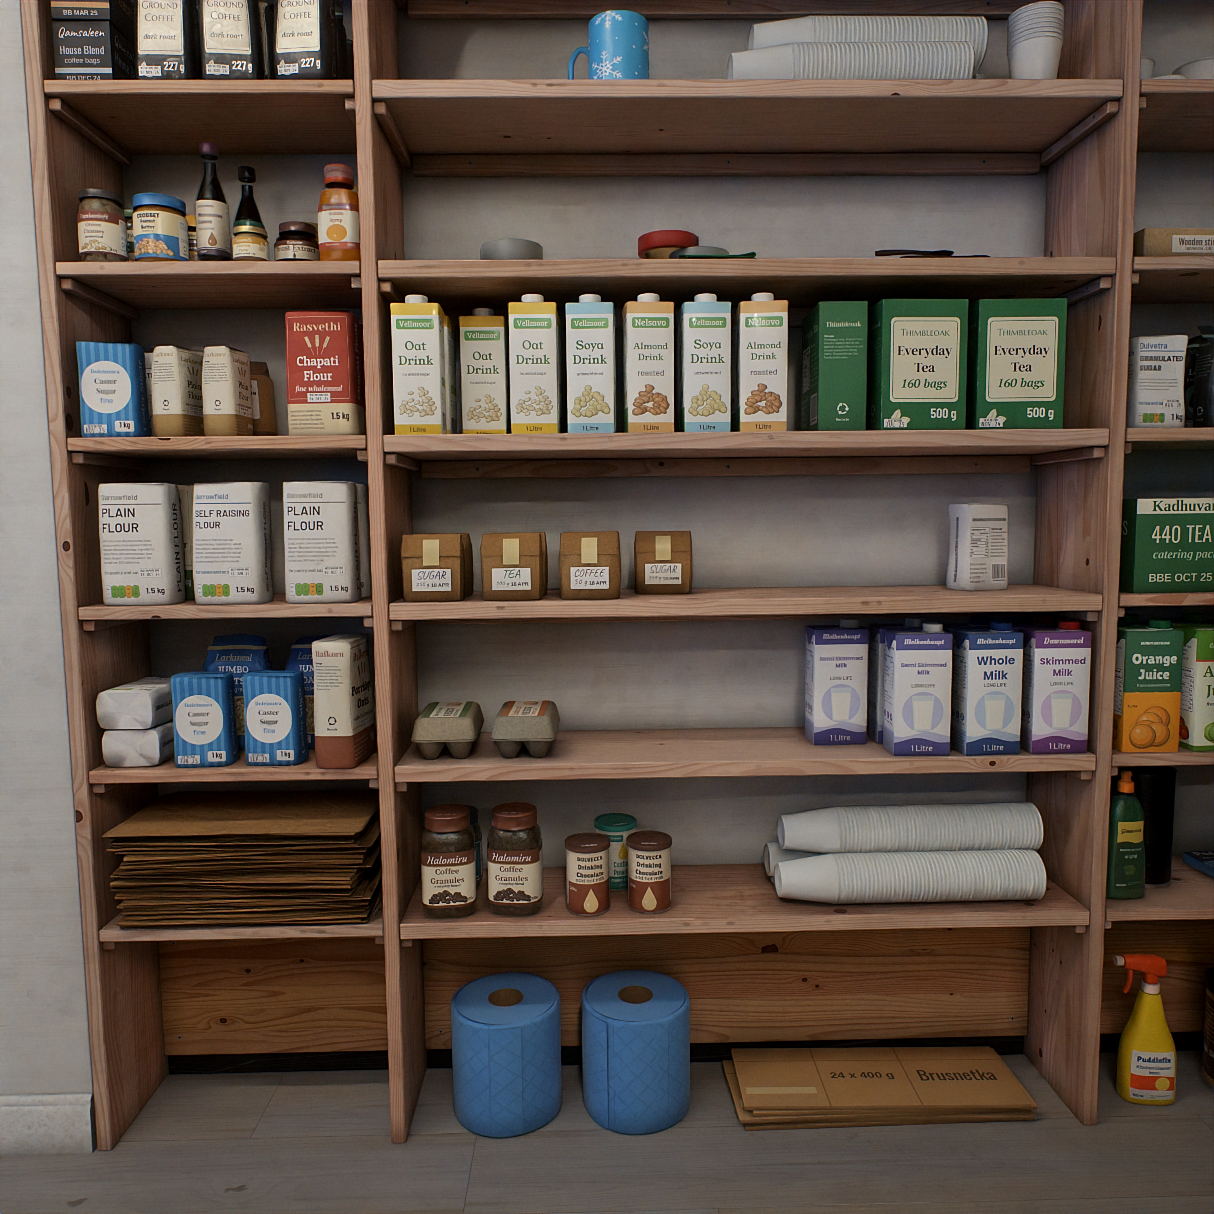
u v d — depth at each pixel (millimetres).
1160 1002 1591
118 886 1475
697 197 1617
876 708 1576
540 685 1692
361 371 1470
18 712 1450
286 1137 1540
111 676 1530
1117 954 1724
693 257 1408
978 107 1423
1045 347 1433
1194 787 1739
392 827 1471
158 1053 1679
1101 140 1452
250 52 1372
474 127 1476
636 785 1714
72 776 1463
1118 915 1513
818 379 1445
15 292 1390
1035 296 1558
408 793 1584
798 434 1428
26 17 1345
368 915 1512
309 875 1469
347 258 1408
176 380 1419
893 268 1407
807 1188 1410
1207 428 1441
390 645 1453
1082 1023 1542
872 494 1673
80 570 1440
